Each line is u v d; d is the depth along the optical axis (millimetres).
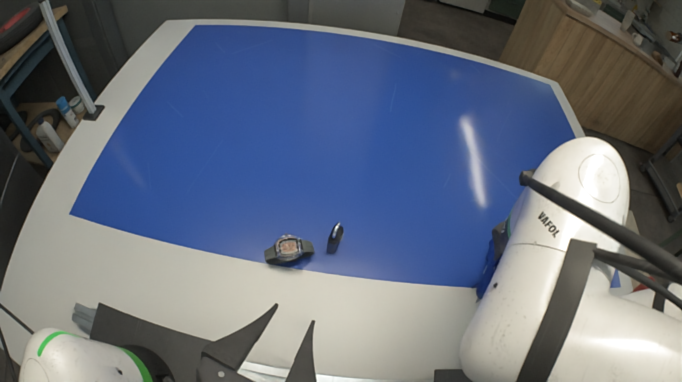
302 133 755
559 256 178
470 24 2851
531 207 223
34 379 157
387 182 698
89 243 536
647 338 104
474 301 558
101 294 483
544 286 175
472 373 192
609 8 2408
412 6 2900
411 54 1010
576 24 1411
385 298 553
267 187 662
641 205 1726
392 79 913
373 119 805
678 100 1516
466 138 804
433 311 544
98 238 546
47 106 1462
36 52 922
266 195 650
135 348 383
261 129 752
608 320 132
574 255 165
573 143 215
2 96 735
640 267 122
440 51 1051
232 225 604
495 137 822
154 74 852
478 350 189
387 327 522
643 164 1908
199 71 867
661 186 1721
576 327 144
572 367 130
